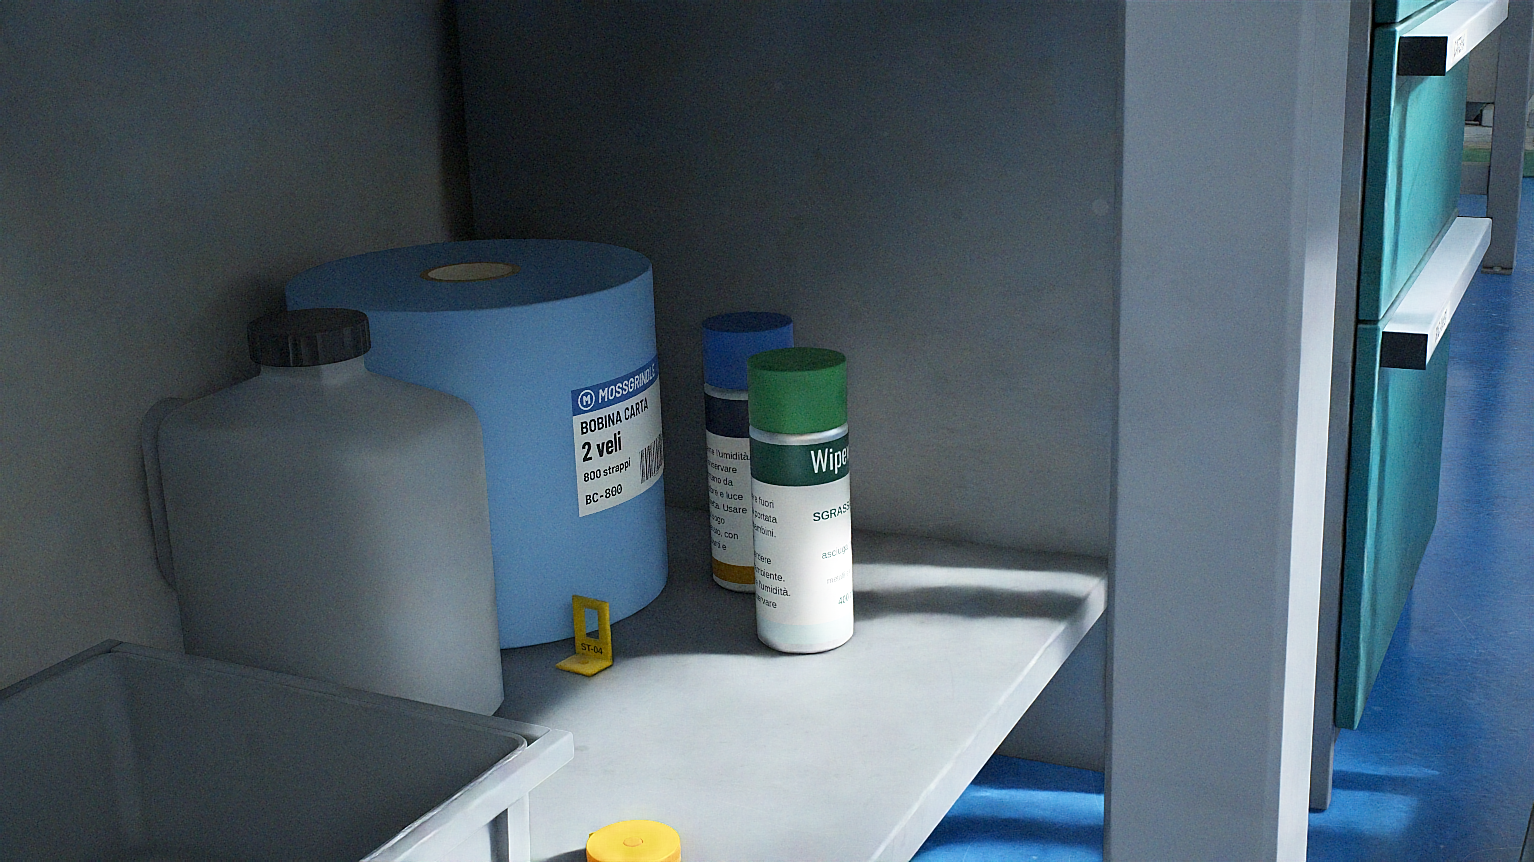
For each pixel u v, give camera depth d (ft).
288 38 4.642
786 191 4.767
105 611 4.259
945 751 3.667
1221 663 0.815
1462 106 5.448
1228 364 0.778
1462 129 5.510
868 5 4.537
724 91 4.765
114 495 4.251
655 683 4.029
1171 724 0.834
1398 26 4.095
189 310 4.415
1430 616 5.757
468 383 4.052
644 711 3.894
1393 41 4.058
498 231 5.176
